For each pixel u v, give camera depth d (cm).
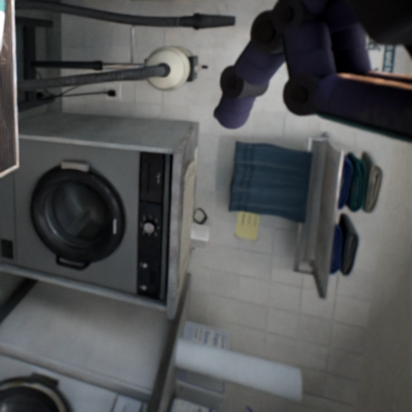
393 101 8.4
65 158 171.7
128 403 146.4
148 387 150.8
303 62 10.3
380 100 8.6
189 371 183.1
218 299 216.2
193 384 177.4
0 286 200.5
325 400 204.3
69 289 210.5
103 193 162.6
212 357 168.3
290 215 184.9
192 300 221.8
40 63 191.3
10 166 58.9
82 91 225.1
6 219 189.1
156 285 165.5
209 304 218.6
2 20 50.5
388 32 5.8
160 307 163.6
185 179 159.4
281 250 199.8
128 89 215.0
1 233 191.6
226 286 213.3
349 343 195.4
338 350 197.8
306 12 10.2
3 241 191.9
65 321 186.3
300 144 188.6
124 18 162.5
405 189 176.8
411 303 183.4
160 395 142.9
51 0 222.5
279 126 190.6
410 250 180.0
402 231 179.9
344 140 181.6
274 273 203.0
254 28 12.5
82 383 155.4
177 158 146.5
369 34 6.0
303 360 204.9
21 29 202.8
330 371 200.9
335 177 164.0
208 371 167.3
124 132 179.1
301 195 181.3
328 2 10.1
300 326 202.6
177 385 179.5
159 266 163.7
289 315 203.7
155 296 166.5
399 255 182.0
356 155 180.9
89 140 164.0
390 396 193.3
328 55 10.2
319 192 189.0
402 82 9.7
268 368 161.8
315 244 193.5
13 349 169.1
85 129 184.9
